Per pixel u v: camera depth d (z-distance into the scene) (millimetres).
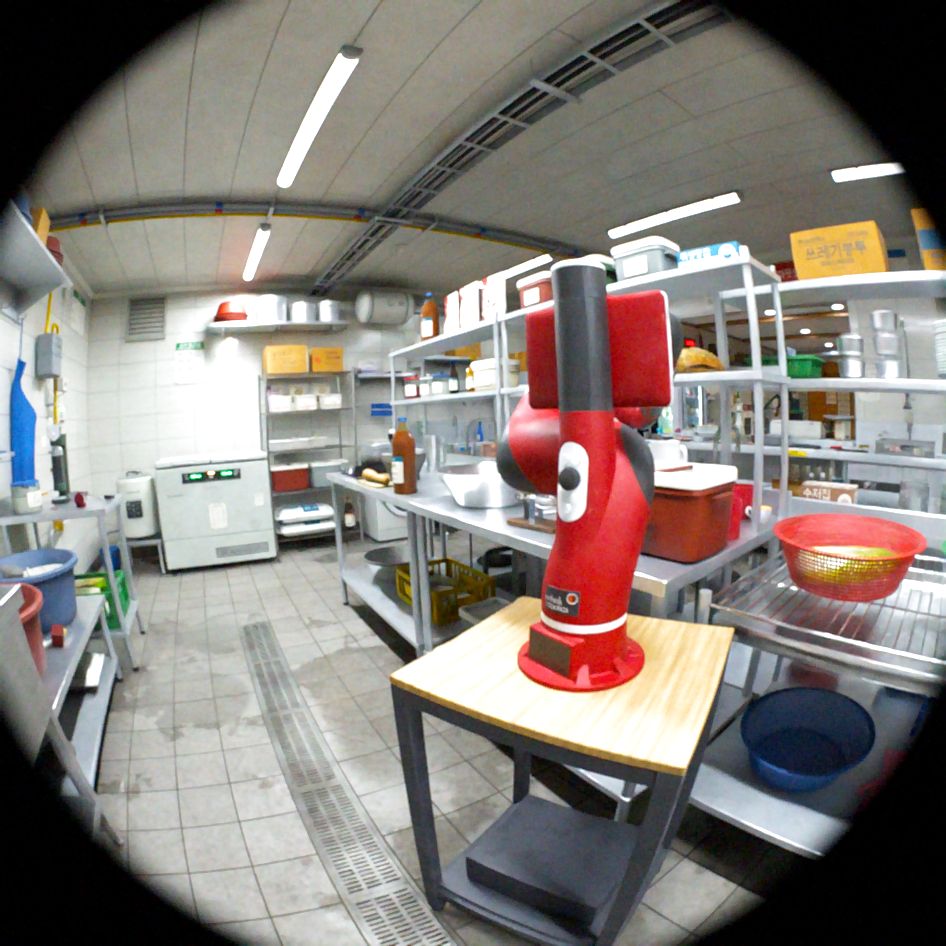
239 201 2372
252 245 3159
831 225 2345
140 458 3740
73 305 2710
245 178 2099
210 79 1161
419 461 2360
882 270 844
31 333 1877
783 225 2600
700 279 1199
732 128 1581
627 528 636
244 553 3673
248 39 994
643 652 691
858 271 921
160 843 806
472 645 790
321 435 4709
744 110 1396
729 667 1504
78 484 3006
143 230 2374
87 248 2308
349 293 4723
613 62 1174
